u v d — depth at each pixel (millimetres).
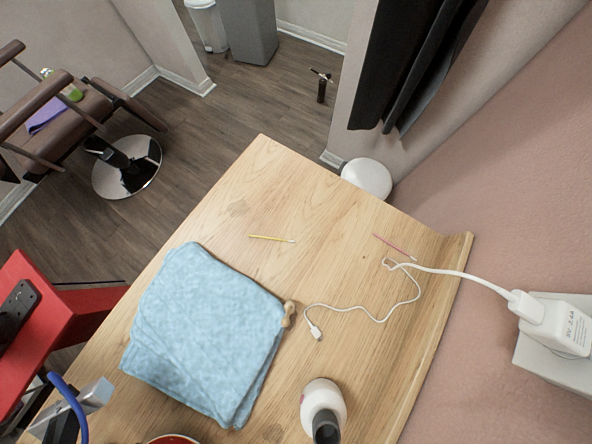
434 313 281
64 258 1099
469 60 487
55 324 298
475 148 467
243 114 1493
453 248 324
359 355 301
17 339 285
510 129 364
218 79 1634
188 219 378
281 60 1724
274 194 397
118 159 1208
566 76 271
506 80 471
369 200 394
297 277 342
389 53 501
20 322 288
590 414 96
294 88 1595
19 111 570
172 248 341
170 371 273
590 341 96
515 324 180
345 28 1572
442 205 477
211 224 374
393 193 1077
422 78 581
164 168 1323
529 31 370
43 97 608
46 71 740
